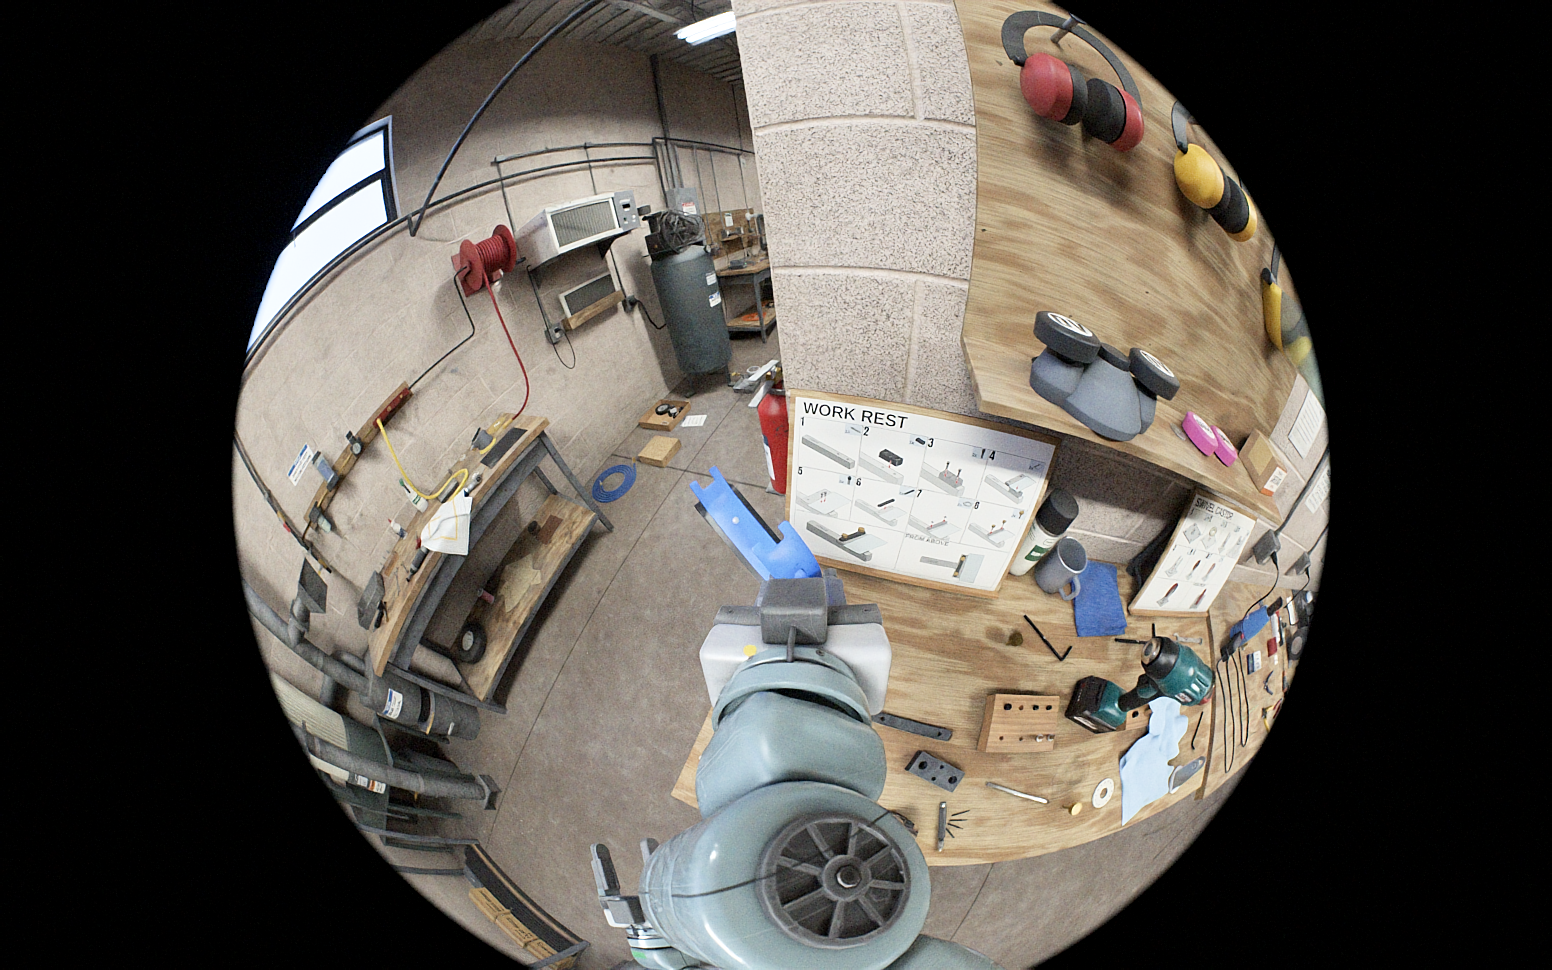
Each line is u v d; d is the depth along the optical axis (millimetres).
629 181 1589
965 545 481
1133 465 323
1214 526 209
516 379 1440
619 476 2186
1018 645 422
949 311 329
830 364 455
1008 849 160
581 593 1546
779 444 670
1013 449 391
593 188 1355
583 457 2114
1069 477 409
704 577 1580
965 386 394
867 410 455
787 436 656
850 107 174
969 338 326
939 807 265
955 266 284
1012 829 188
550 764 849
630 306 2100
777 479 759
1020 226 204
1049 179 142
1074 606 433
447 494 921
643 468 2213
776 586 161
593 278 1664
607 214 1278
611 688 1178
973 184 200
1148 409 165
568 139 925
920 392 432
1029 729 292
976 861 166
